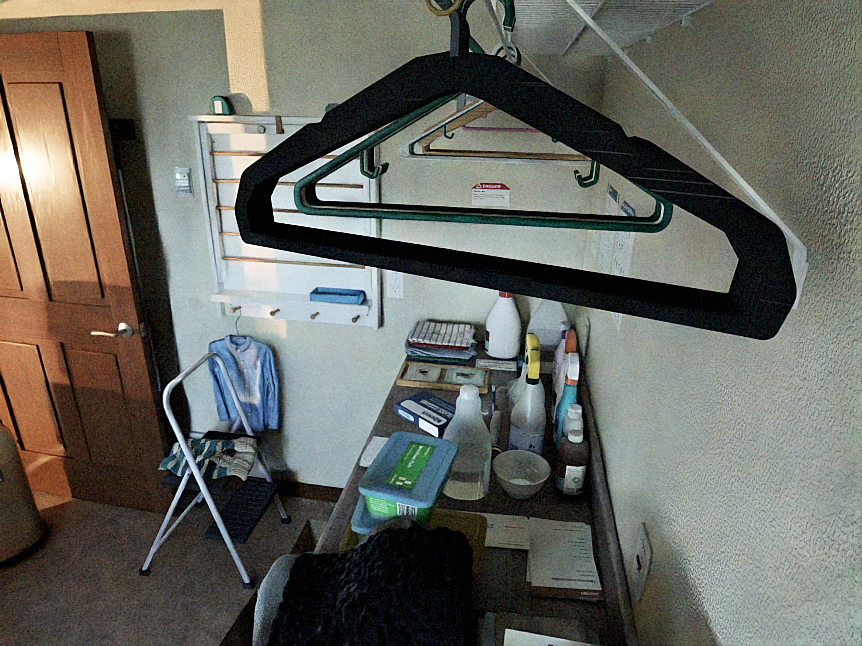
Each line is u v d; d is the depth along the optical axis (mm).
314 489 2686
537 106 345
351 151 595
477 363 2068
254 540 2450
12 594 2136
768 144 570
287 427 2588
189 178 2200
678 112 448
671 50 995
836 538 402
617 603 986
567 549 1207
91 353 2296
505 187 2027
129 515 2572
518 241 2094
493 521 1279
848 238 418
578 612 1065
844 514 396
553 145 1948
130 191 2270
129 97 2124
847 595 383
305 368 2452
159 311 2464
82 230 2082
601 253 1644
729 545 589
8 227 2154
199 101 2087
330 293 2273
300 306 2202
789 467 480
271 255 2263
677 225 883
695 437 725
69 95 1886
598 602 1088
